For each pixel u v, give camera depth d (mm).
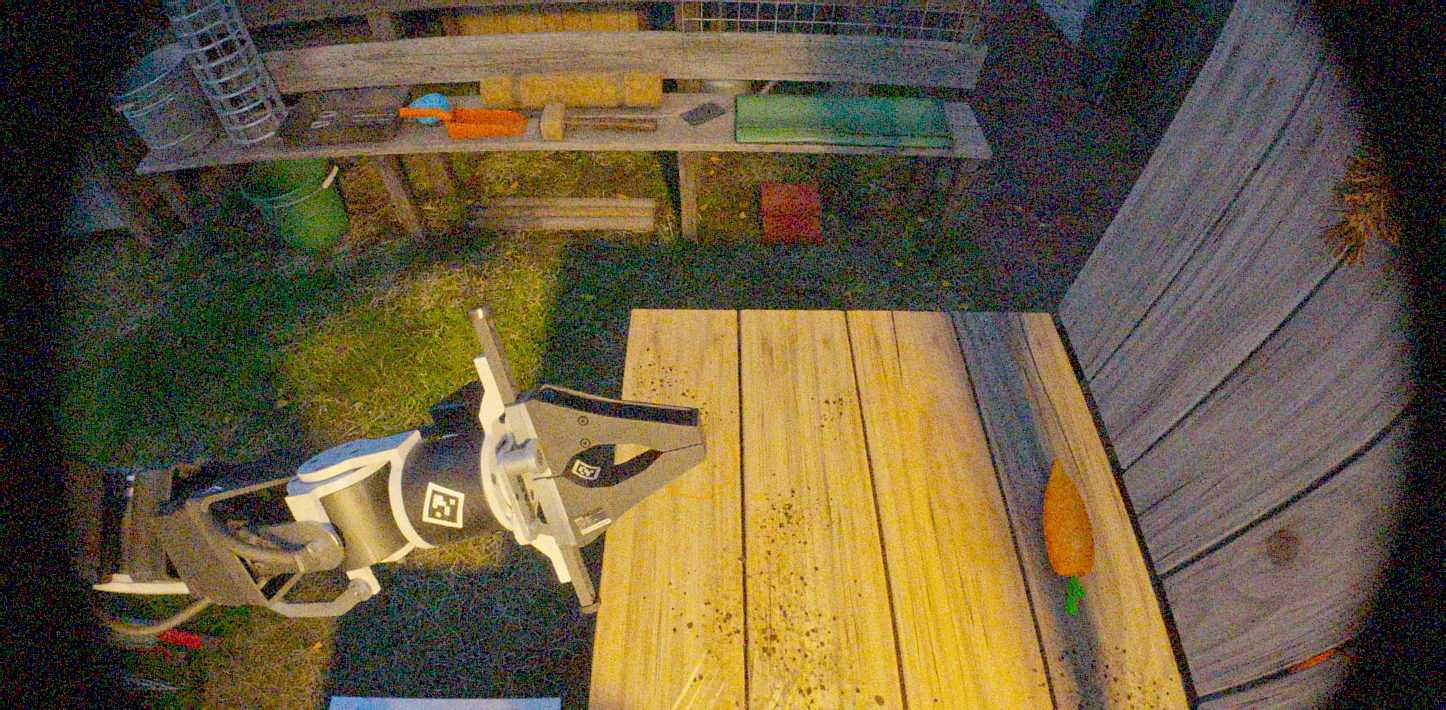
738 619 500
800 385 643
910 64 1668
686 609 504
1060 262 1933
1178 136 491
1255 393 415
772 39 1613
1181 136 487
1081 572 499
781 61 1665
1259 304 411
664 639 489
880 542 558
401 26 1606
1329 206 342
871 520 555
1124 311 579
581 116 1655
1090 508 565
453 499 285
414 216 1783
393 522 307
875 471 585
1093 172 2249
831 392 639
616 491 302
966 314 709
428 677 1160
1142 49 2406
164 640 1126
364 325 1683
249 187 1738
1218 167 447
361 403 1543
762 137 1584
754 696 465
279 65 1600
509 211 1963
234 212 1989
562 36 1594
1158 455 526
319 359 1624
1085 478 584
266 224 1965
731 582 518
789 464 587
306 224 1782
